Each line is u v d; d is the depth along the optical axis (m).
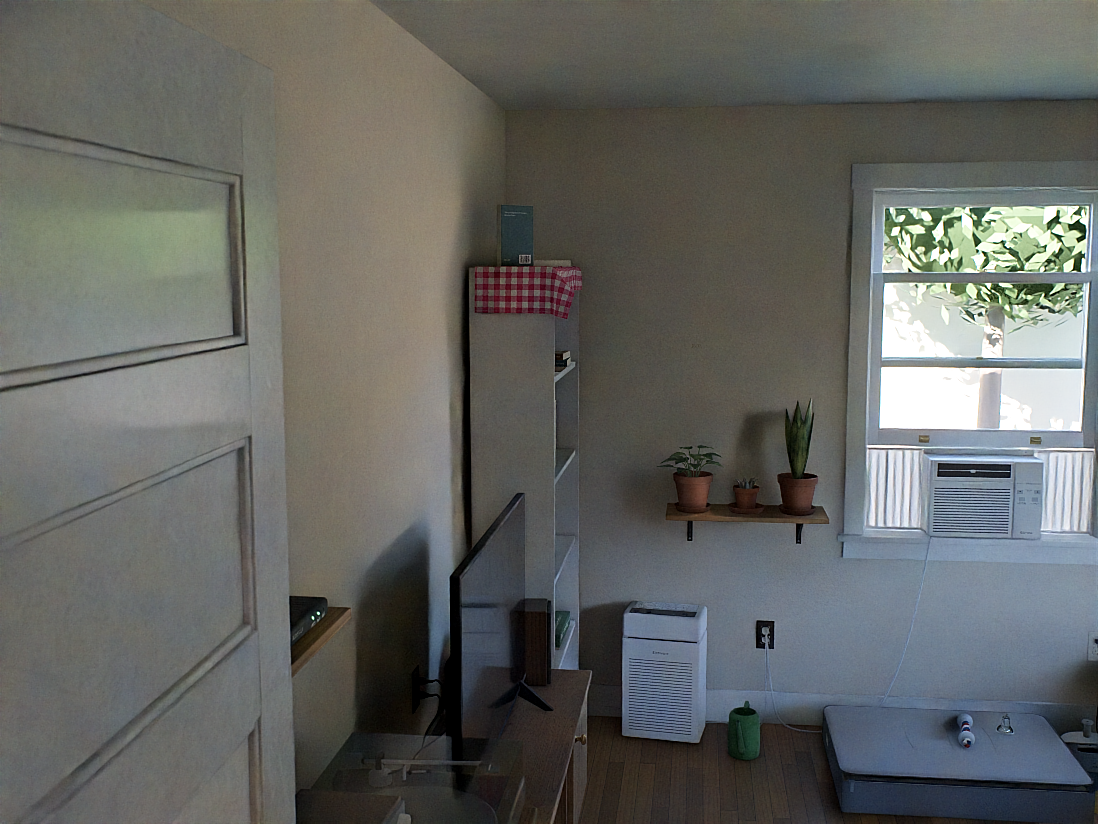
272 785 1.394
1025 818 3.902
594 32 3.080
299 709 2.295
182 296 1.148
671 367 4.645
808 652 4.716
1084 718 4.599
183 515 1.156
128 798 1.011
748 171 4.518
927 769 3.967
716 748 4.513
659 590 4.759
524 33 3.091
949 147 4.419
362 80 2.664
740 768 4.332
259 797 1.357
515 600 3.369
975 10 2.824
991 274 4.523
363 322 2.697
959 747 4.129
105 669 0.994
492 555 2.978
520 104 4.444
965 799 3.919
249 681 1.311
